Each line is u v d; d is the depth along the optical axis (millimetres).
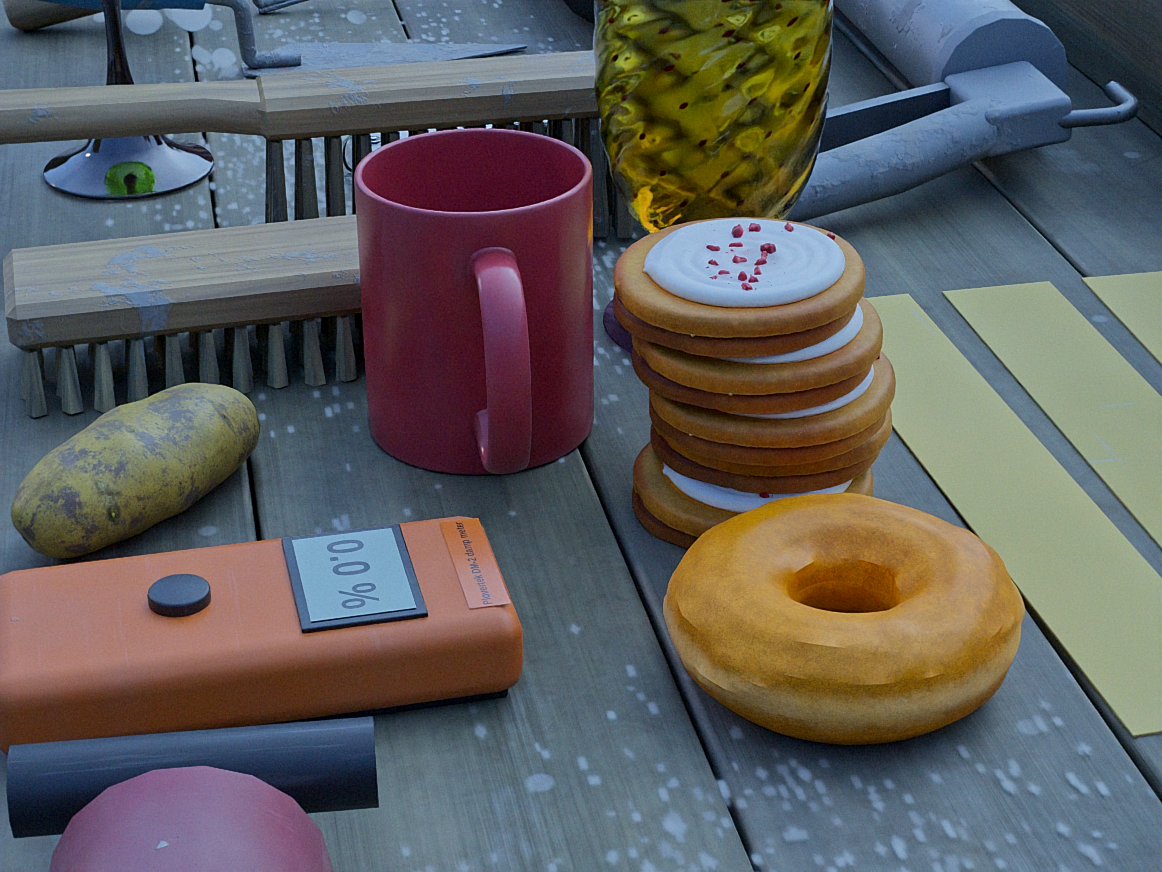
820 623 609
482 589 638
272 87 900
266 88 899
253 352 849
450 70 917
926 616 612
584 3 1184
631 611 684
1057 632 670
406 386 752
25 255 825
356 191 742
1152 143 1041
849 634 605
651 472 732
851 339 689
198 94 890
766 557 645
